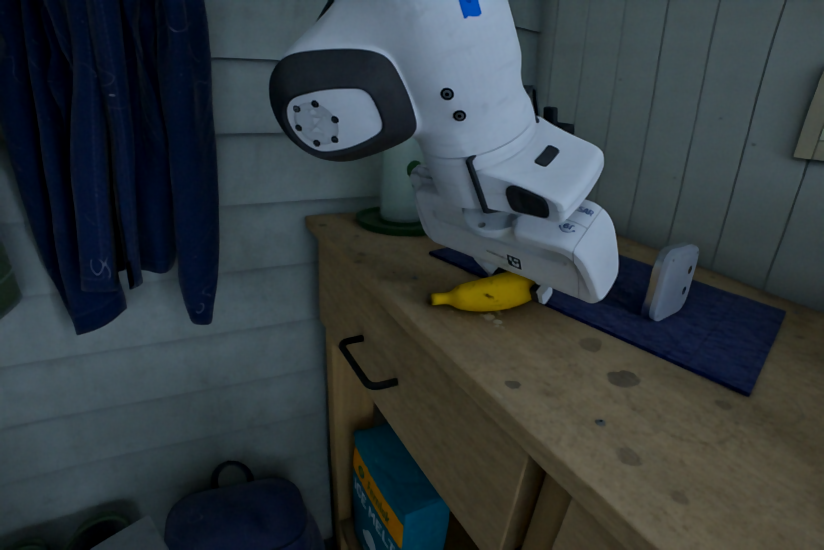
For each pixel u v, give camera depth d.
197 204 0.558
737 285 0.542
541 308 0.438
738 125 0.537
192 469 0.797
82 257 0.483
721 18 0.533
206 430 0.783
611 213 0.758
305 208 0.745
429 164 0.312
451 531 0.940
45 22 0.421
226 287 0.720
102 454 0.691
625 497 0.214
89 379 0.645
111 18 0.420
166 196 0.545
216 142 0.635
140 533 0.290
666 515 0.202
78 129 0.441
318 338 0.844
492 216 0.354
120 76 0.445
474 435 0.339
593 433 0.264
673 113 0.622
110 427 0.689
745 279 0.554
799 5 0.458
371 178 0.780
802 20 0.457
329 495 1.011
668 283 0.393
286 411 0.860
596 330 0.399
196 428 0.772
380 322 0.488
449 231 0.417
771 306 0.467
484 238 0.382
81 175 0.456
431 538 0.691
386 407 0.505
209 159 0.566
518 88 0.270
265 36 0.608
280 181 0.701
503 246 0.370
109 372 0.659
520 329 0.393
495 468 0.317
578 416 0.280
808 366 0.348
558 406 0.290
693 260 0.415
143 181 0.525
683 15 0.578
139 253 0.571
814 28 0.449
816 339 0.400
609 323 0.406
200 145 0.538
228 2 0.569
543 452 0.255
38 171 0.487
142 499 0.768
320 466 0.963
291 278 0.775
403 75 0.251
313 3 0.628
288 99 0.266
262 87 0.637
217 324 0.727
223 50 0.585
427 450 0.420
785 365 0.348
